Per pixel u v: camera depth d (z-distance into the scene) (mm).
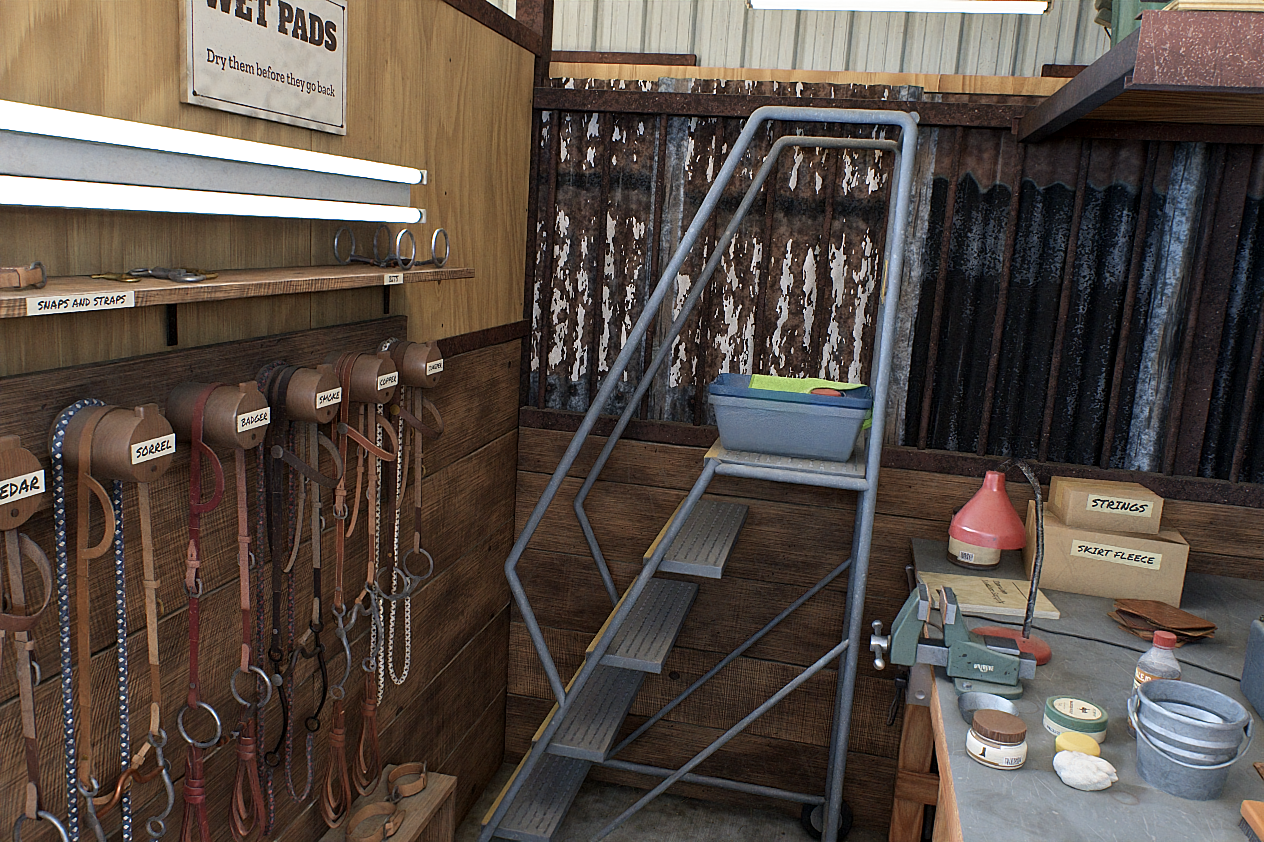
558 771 2805
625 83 2933
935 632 2157
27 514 1069
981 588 2409
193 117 1469
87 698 1259
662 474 3016
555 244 3046
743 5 5833
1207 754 1525
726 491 2981
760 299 2882
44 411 1222
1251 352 2678
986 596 2355
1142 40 1423
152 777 1390
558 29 6093
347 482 2047
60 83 1223
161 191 1258
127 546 1426
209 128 1507
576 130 2990
